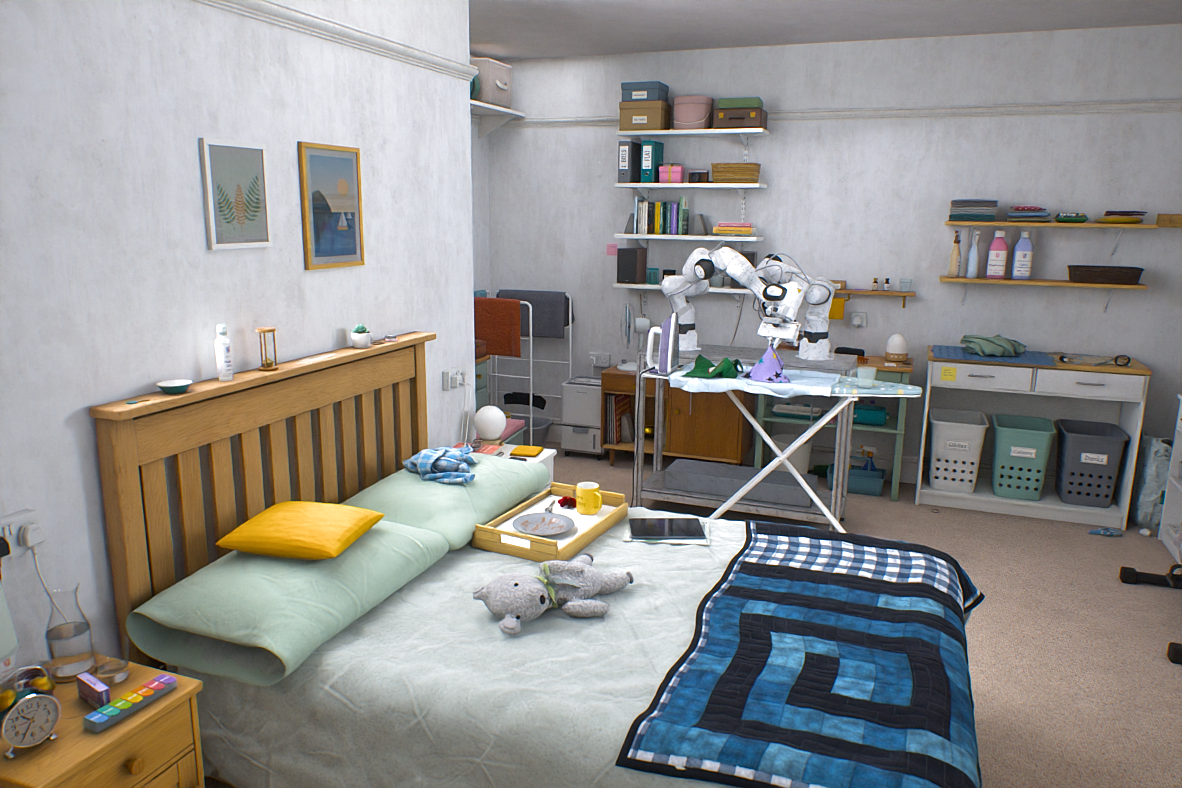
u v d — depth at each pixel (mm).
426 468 2869
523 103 5656
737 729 1761
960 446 4733
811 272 5211
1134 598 3696
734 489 4467
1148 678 3059
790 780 1620
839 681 1955
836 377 3916
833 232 5121
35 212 1902
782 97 5074
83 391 2051
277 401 2585
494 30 4708
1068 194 4650
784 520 4575
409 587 2434
